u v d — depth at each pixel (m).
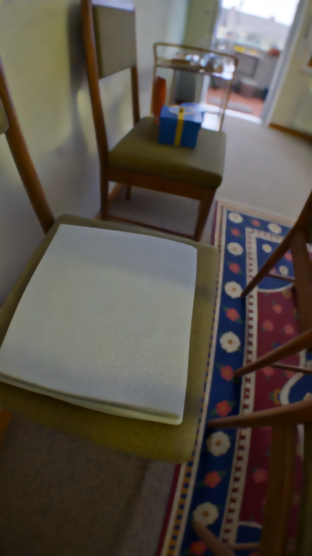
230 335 0.885
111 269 0.415
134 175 0.762
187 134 0.750
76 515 0.454
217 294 0.992
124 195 1.326
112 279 0.403
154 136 0.814
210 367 0.802
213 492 0.540
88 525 0.440
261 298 1.004
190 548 0.418
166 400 0.298
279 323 0.937
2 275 0.530
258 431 0.670
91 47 0.471
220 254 1.130
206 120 1.631
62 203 0.762
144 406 0.289
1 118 0.291
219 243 1.173
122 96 0.974
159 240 0.472
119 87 0.905
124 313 0.369
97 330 0.346
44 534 0.391
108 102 0.858
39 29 0.353
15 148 0.358
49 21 0.365
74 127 0.683
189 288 0.417
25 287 0.395
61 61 0.483
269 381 0.784
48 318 0.346
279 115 2.359
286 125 2.426
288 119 2.360
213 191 0.739
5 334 0.337
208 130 0.917
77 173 0.807
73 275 0.398
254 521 0.475
